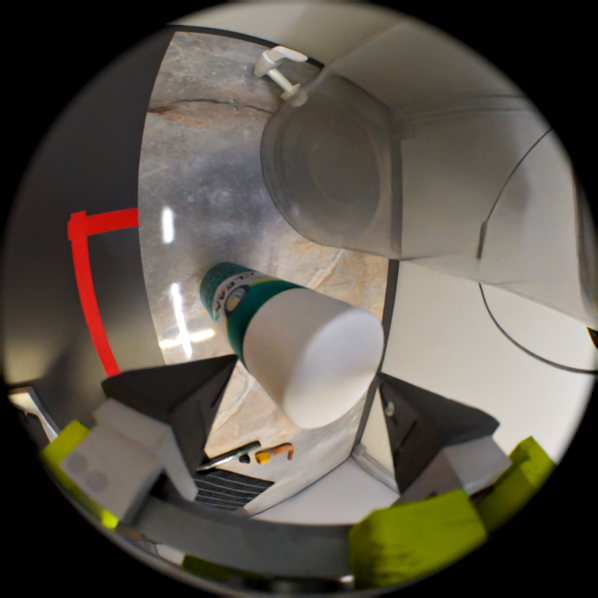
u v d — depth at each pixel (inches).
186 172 6.55
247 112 6.93
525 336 8.94
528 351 3.23
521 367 9.13
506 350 10.35
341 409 3.55
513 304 9.72
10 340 2.54
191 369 2.60
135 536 6.78
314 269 11.81
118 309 6.39
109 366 6.40
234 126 6.91
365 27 3.80
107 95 2.92
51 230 3.68
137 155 5.16
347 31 4.40
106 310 6.05
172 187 6.43
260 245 9.48
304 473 19.04
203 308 8.61
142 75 3.39
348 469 24.20
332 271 12.71
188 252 7.62
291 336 2.86
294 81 7.39
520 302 9.20
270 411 12.76
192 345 8.66
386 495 18.81
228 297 4.93
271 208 9.26
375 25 3.45
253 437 12.50
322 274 12.28
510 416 9.42
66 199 3.80
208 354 9.25
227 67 5.29
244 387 11.00
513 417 9.14
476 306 12.40
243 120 7.01
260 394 11.84
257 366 3.27
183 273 7.71
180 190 6.66
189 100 5.27
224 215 8.08
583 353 4.18
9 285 2.43
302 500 19.55
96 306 5.73
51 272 4.07
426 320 16.47
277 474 15.85
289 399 2.62
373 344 3.53
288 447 14.52
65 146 2.80
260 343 3.28
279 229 9.83
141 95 3.96
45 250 3.68
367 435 24.91
